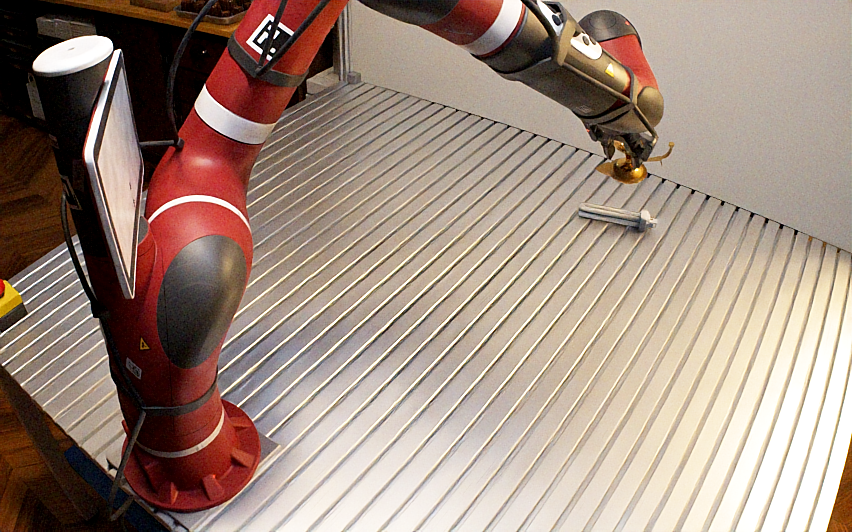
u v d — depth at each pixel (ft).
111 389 3.454
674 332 3.929
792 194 4.585
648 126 2.796
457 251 4.427
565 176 5.153
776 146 4.480
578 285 4.188
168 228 2.439
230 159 2.785
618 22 2.993
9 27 10.210
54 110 1.871
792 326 3.901
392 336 3.836
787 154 4.457
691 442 3.302
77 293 4.044
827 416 3.334
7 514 5.271
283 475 3.103
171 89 2.401
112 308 2.352
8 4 10.312
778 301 4.083
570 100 2.617
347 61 6.273
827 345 3.765
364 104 6.030
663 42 4.589
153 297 2.372
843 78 3.911
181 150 2.759
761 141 4.533
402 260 4.350
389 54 6.058
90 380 3.493
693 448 3.225
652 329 3.949
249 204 4.811
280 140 5.553
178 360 2.419
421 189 4.974
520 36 2.285
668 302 4.133
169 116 2.535
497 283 4.193
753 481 3.087
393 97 6.145
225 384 3.527
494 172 5.171
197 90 7.500
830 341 3.791
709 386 3.544
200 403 2.644
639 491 3.085
